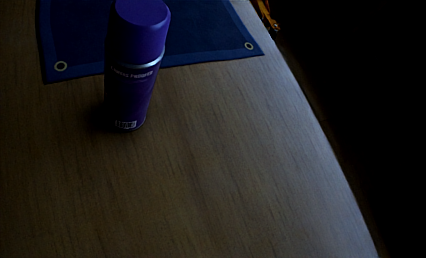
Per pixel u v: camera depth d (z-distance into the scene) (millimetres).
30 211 275
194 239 340
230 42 551
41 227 272
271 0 1944
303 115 534
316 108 1524
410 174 1641
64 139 333
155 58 255
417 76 1632
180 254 324
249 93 503
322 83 1671
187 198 364
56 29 404
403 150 1735
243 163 426
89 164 333
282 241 386
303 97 561
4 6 383
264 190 417
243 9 635
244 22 609
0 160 284
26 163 298
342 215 453
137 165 359
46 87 355
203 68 488
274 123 492
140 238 315
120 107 313
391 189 1477
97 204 313
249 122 470
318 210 438
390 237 1292
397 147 1526
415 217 1460
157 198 348
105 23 450
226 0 624
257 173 427
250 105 490
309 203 438
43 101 344
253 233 375
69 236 282
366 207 1321
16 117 317
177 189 365
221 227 362
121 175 343
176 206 353
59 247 271
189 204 361
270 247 374
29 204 278
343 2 2009
